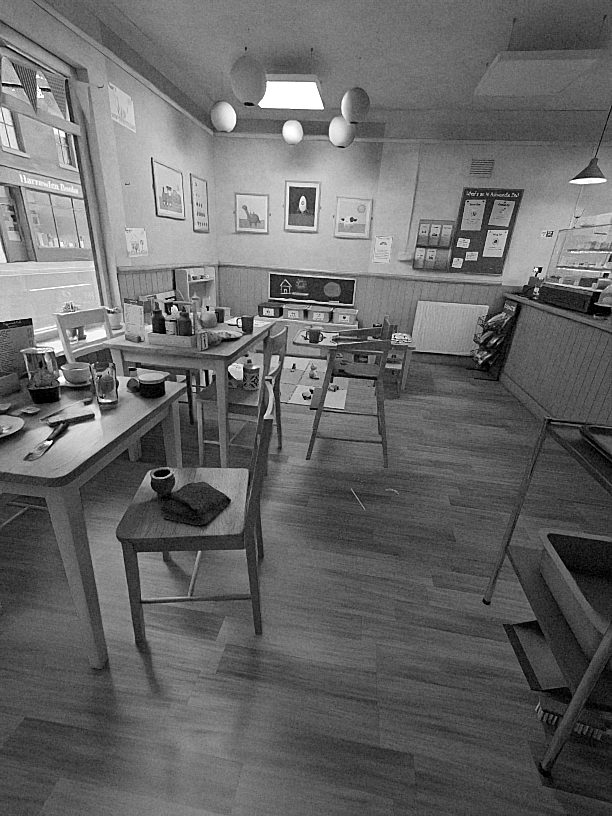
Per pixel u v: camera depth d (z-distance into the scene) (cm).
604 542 127.0
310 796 97.5
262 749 105.5
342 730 110.7
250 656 128.2
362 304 476.4
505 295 439.2
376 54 287.4
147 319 327.0
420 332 468.9
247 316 250.7
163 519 121.2
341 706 116.2
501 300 451.4
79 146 257.7
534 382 352.3
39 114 223.6
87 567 107.7
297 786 99.1
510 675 128.3
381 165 418.2
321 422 302.8
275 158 430.7
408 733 111.1
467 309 451.1
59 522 98.5
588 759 109.0
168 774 99.8
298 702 116.5
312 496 211.8
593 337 272.7
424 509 207.3
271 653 129.6
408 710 116.5
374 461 251.4
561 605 116.4
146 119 309.7
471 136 397.5
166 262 361.7
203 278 420.1
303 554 171.5
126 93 283.6
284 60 305.6
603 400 253.8
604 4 222.7
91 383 133.1
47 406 124.3
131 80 287.6
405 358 350.4
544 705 115.2
